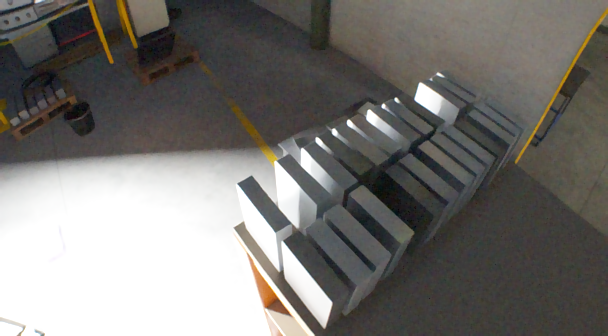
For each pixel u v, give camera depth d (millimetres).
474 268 550
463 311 498
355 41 3842
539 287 513
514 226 605
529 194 658
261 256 577
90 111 3117
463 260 563
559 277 522
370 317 502
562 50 1969
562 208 629
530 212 626
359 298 477
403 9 3045
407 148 590
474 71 2727
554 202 641
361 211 494
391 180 526
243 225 620
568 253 554
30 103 3221
